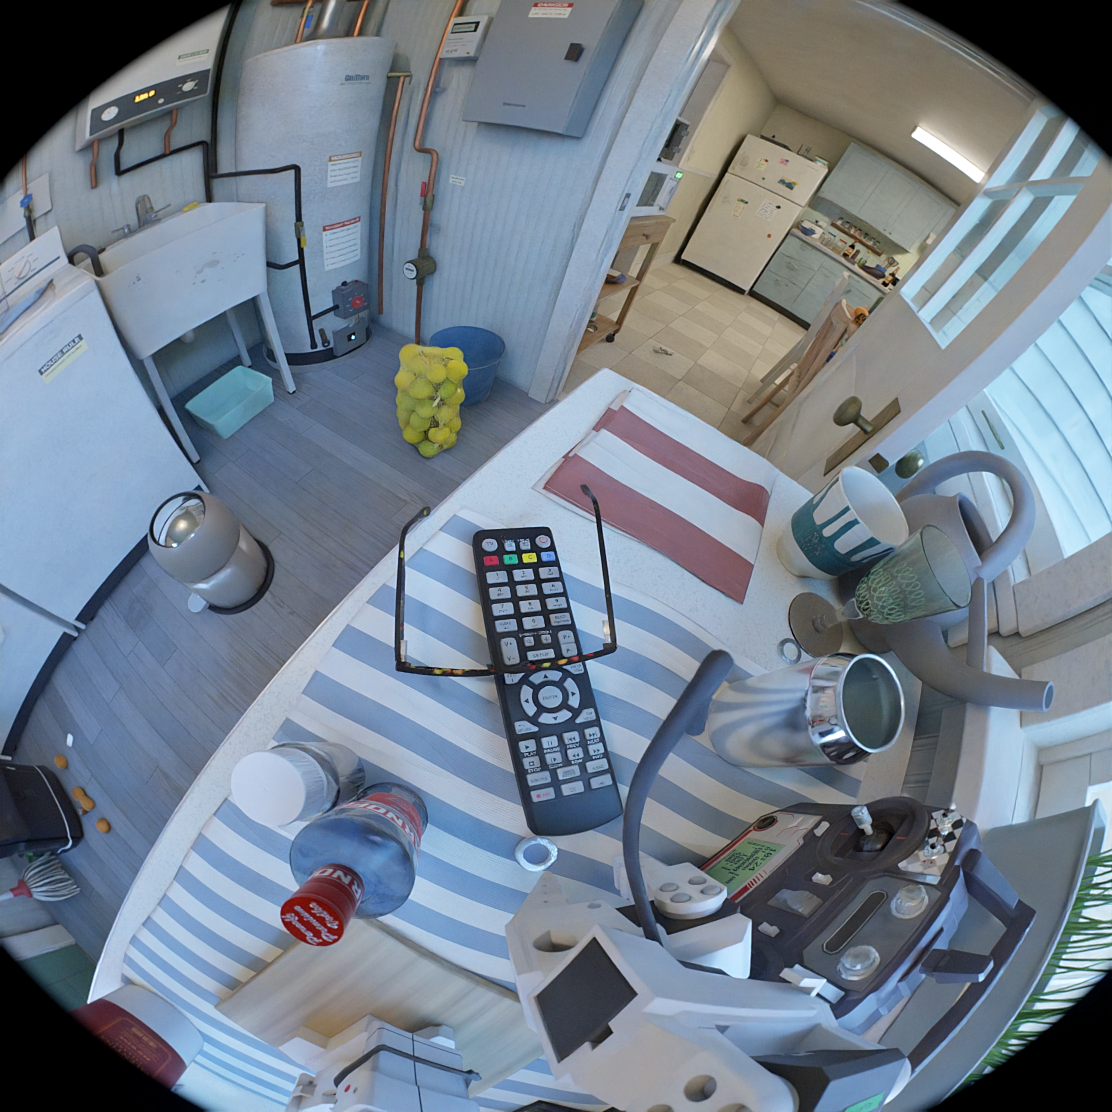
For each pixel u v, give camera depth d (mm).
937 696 298
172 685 818
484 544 250
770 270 2854
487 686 234
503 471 310
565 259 1086
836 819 171
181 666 851
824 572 301
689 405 1912
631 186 800
